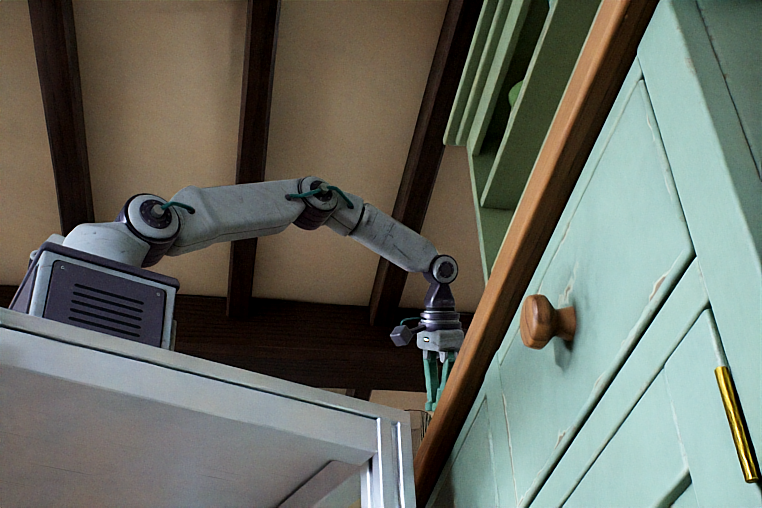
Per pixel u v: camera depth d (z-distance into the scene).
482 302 0.902
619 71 0.664
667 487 0.561
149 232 1.295
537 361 0.803
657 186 0.599
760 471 0.469
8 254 3.009
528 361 0.826
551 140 0.736
